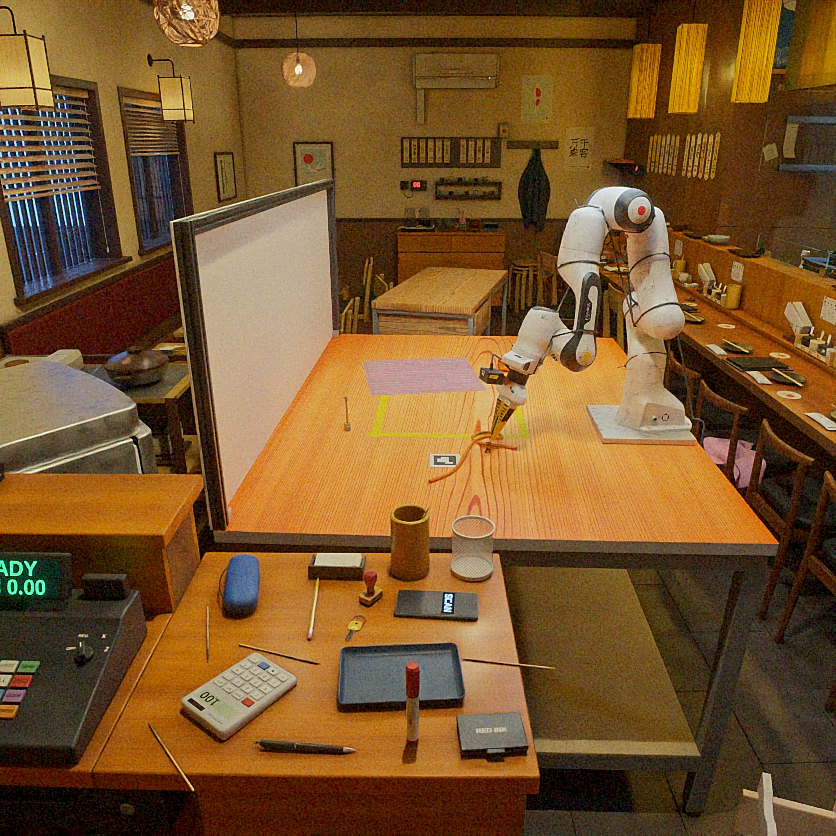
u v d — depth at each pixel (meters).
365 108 6.924
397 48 6.709
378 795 0.906
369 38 6.658
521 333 1.826
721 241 4.556
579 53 6.714
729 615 1.575
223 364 1.572
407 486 1.714
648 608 2.657
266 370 1.947
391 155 7.098
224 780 0.889
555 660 2.056
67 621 1.034
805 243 4.888
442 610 1.191
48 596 1.040
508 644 1.123
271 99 6.893
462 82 6.686
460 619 1.183
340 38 6.658
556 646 2.114
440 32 6.652
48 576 1.040
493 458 1.866
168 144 5.160
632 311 1.933
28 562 1.041
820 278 3.461
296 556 1.364
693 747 1.747
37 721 0.908
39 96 2.841
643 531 1.512
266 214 1.909
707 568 1.506
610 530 1.517
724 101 4.691
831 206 4.786
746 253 4.173
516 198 7.257
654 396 1.977
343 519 1.563
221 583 1.279
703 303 4.381
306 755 0.915
